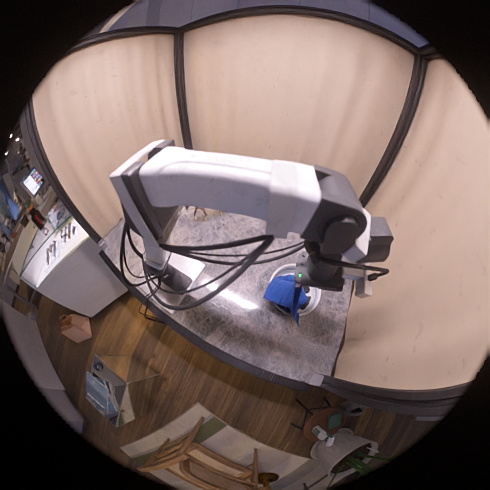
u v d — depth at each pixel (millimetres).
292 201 127
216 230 642
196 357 901
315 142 590
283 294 385
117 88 280
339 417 415
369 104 343
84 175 367
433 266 168
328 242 150
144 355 826
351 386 189
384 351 206
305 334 416
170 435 393
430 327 122
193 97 610
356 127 448
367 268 186
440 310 116
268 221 145
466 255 84
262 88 485
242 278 524
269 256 583
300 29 198
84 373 471
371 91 297
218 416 613
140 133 545
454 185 123
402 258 291
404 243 302
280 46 293
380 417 405
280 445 428
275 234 154
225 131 734
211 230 640
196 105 644
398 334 199
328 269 217
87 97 183
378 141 437
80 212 398
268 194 134
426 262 194
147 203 151
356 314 398
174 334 984
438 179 179
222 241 611
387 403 81
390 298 277
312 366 351
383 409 77
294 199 126
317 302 440
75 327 603
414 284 211
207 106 639
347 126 467
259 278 528
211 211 707
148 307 429
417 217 263
